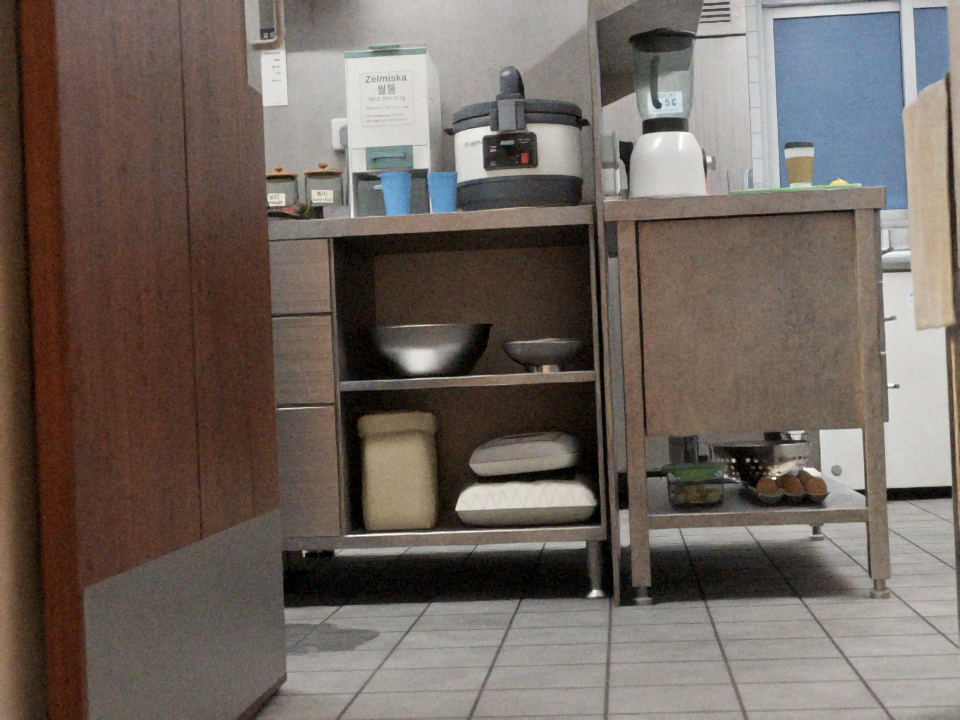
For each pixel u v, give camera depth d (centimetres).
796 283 339.8
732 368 340.9
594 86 338.3
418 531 355.1
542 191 360.4
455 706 243.9
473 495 356.0
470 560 431.9
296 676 274.1
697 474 354.3
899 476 551.6
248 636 237.1
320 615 343.4
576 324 406.4
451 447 409.1
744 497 372.0
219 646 220.3
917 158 202.6
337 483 351.3
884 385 337.9
